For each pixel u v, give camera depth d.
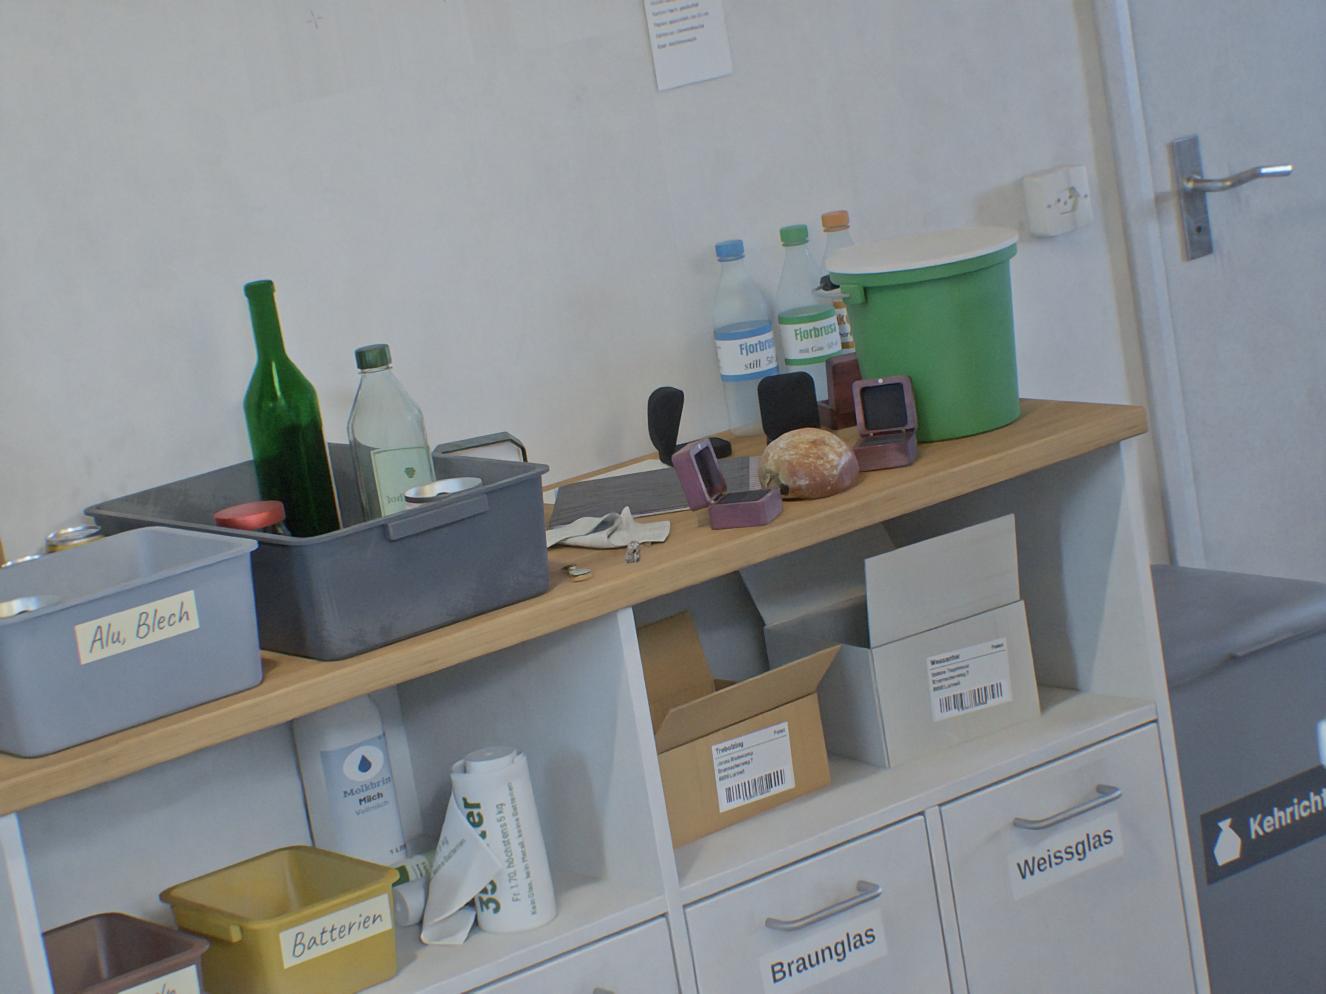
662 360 4.255
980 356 4.026
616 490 4.046
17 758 3.350
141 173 3.848
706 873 3.784
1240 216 4.782
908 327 4.010
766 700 3.934
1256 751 4.367
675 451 4.129
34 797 3.295
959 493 3.907
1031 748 4.026
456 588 3.574
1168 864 4.147
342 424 4.010
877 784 3.989
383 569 3.521
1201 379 4.760
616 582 3.654
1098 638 4.171
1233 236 4.777
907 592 4.028
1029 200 4.554
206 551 3.508
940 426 4.036
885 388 4.009
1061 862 4.052
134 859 3.873
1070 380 4.625
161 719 3.404
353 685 3.483
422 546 3.545
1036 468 3.968
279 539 3.492
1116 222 4.653
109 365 3.841
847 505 3.820
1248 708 4.351
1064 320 4.613
